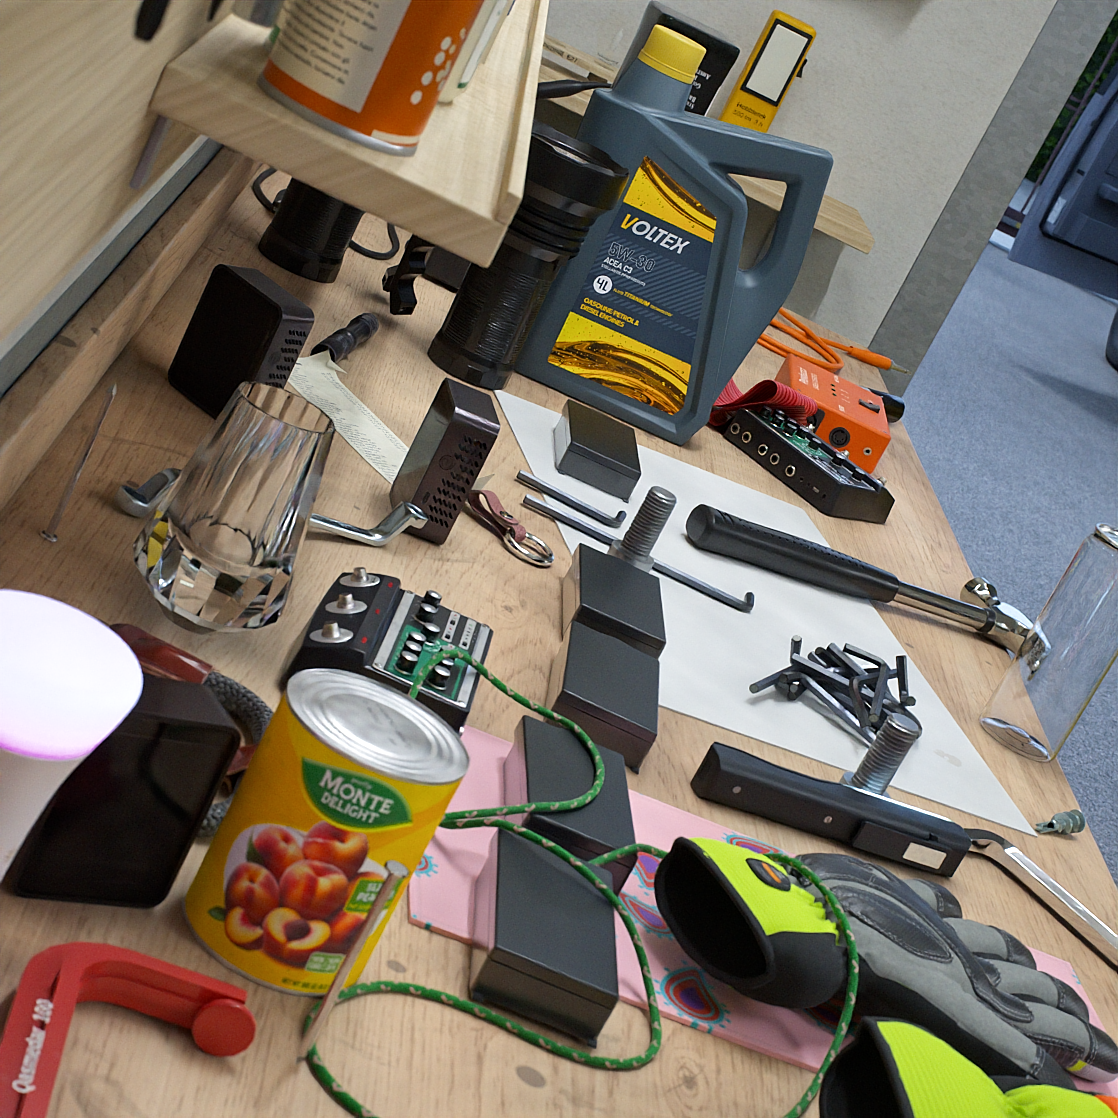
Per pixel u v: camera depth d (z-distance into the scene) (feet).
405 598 4.006
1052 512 22.500
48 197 2.275
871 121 9.904
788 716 4.639
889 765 4.249
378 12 2.778
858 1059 3.130
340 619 3.786
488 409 4.590
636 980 3.329
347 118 2.822
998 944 3.823
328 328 5.641
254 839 2.855
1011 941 3.857
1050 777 5.069
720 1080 3.199
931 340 10.221
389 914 2.940
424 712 3.002
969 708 5.250
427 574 4.441
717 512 5.378
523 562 4.756
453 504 4.621
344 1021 2.899
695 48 5.862
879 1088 3.129
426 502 4.557
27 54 1.793
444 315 6.264
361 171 2.783
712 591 5.090
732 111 9.503
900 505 6.696
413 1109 2.794
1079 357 32.736
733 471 6.179
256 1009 2.833
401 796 2.811
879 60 9.818
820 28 9.776
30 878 2.812
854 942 3.400
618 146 5.873
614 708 4.033
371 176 2.785
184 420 4.593
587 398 6.094
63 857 2.820
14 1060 2.458
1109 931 4.258
